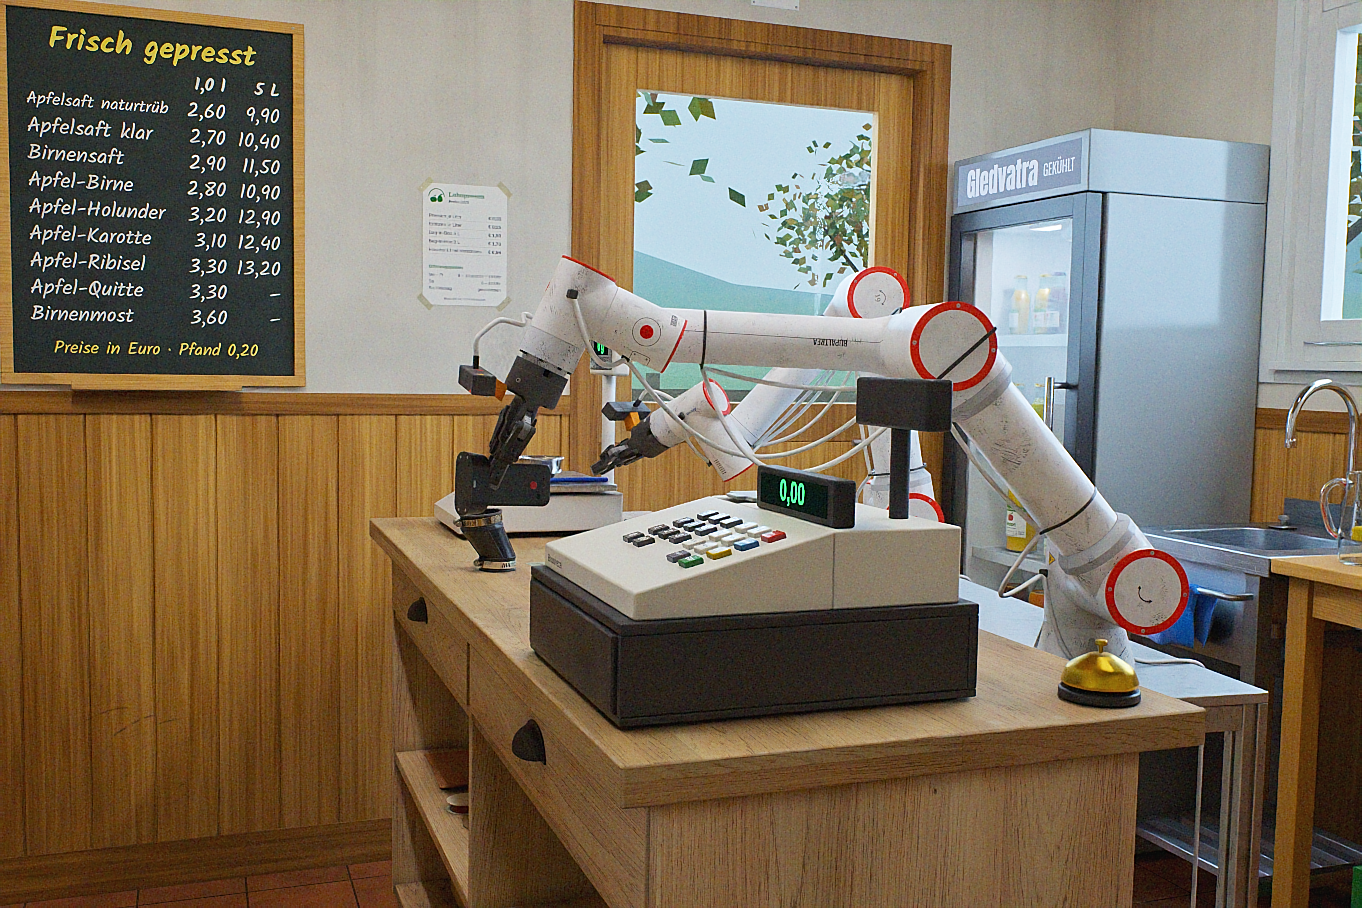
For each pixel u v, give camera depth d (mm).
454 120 3185
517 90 3234
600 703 1282
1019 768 1322
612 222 3410
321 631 3170
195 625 3065
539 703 1410
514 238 3261
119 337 2951
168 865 3081
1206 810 3162
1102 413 3173
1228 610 2727
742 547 1311
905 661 1345
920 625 1348
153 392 2987
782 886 1236
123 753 3032
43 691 2961
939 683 1362
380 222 3142
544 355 1675
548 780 1540
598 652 1286
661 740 1215
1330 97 3135
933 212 3670
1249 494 3357
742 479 3600
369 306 3149
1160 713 1345
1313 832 3026
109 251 2929
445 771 2654
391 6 3111
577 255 3315
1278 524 3099
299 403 3103
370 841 3247
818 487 1356
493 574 2119
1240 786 1817
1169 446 3253
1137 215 3163
